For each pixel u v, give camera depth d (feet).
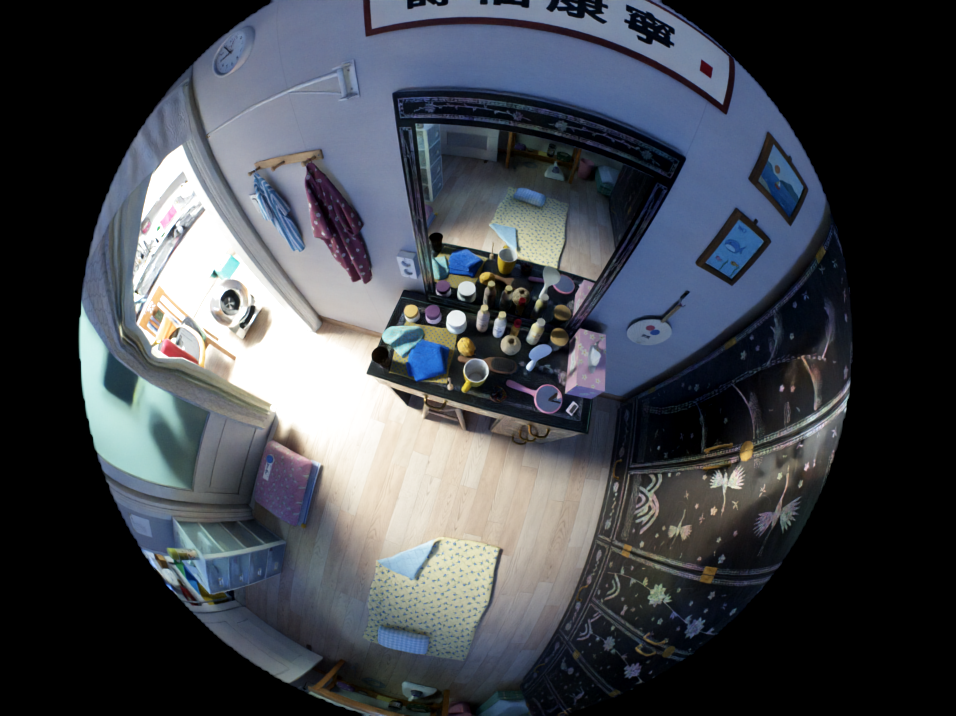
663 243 1.946
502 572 3.907
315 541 3.989
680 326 2.788
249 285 6.982
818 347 0.638
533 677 1.849
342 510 4.399
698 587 1.008
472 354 3.391
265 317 6.416
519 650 2.778
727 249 1.564
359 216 2.828
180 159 1.376
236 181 2.428
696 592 0.970
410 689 1.678
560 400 3.184
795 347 1.044
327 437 5.086
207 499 2.768
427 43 1.003
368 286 4.254
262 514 4.069
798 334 1.004
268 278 4.172
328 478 4.687
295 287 5.061
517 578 3.826
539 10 0.587
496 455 5.040
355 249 3.184
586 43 0.756
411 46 1.029
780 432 1.043
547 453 5.041
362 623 3.070
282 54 0.855
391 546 4.126
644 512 2.930
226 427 3.625
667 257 2.053
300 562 3.666
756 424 1.472
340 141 1.903
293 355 5.908
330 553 3.903
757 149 0.607
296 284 4.969
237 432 3.946
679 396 3.182
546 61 0.996
